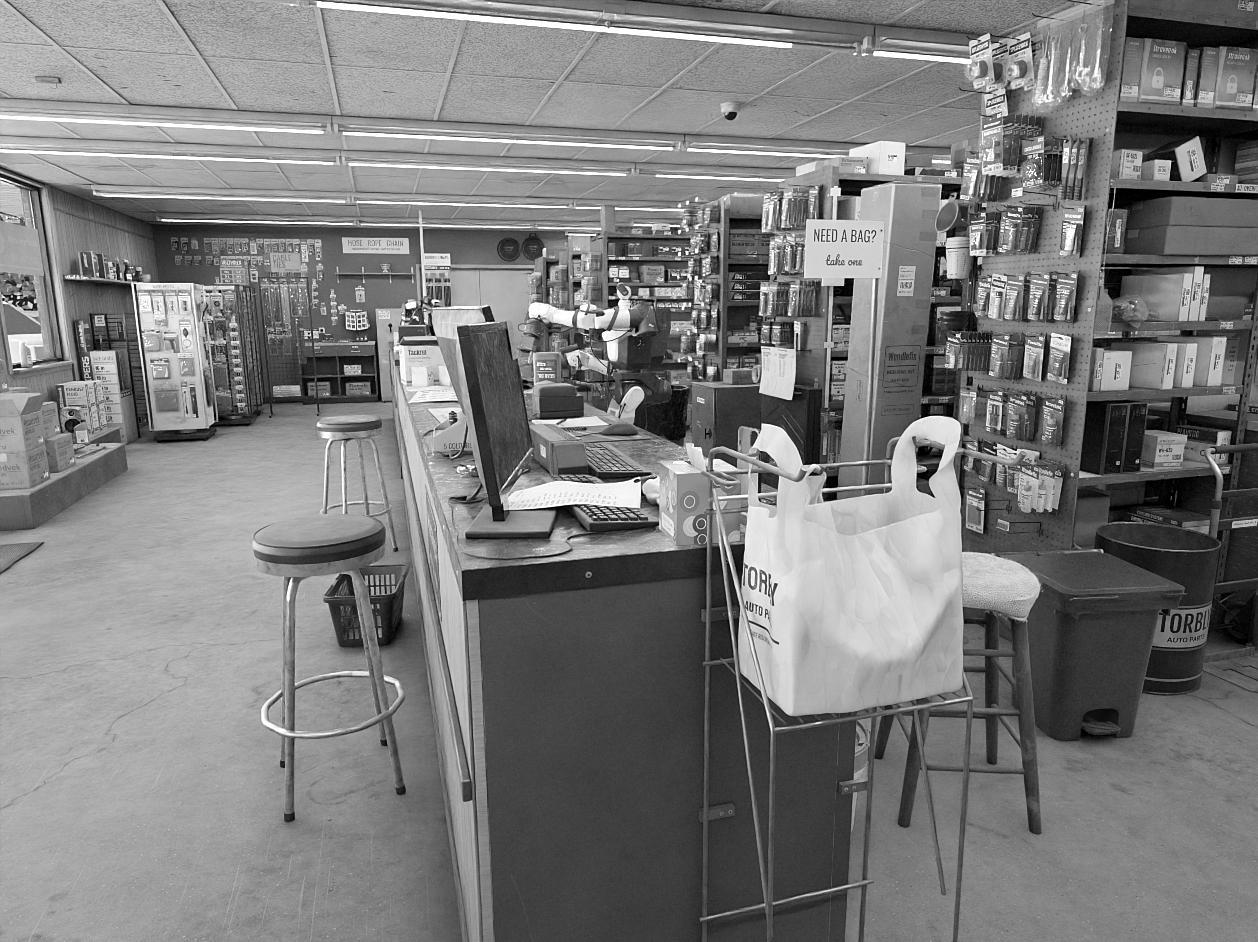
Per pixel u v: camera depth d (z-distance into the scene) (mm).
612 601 1353
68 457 6185
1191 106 3024
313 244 12395
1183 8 2943
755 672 1262
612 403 4263
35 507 5445
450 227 12620
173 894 2004
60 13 3477
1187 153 3154
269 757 2616
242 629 3671
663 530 1467
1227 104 3061
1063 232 3018
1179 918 1898
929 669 1223
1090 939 1837
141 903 1974
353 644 3465
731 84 4673
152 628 3691
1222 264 3411
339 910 1946
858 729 2244
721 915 1504
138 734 2765
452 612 1534
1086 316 2979
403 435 5031
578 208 10373
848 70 4397
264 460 7827
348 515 2450
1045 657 2683
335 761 2589
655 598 1374
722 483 1258
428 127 5489
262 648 3462
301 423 10382
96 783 2479
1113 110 2821
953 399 4888
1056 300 3072
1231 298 3611
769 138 6179
